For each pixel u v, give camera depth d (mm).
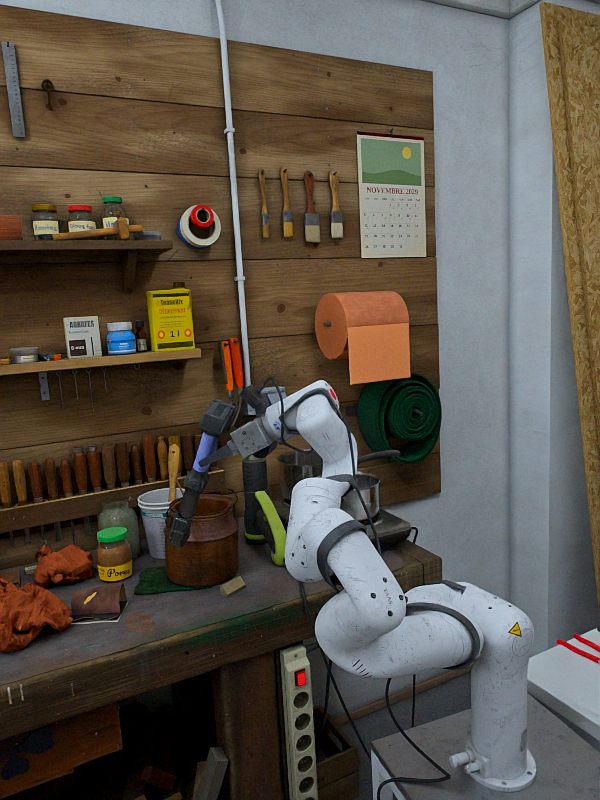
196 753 1793
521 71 2161
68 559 1466
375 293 1841
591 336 2020
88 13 1560
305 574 917
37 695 1101
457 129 2136
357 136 1929
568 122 2000
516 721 1018
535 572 2394
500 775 1033
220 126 1730
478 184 2208
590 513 2045
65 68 1533
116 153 1612
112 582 1472
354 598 837
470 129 2162
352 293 1816
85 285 1614
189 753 1637
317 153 1878
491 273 2286
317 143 1874
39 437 1607
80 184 1580
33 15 1487
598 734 1143
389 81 1965
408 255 2072
